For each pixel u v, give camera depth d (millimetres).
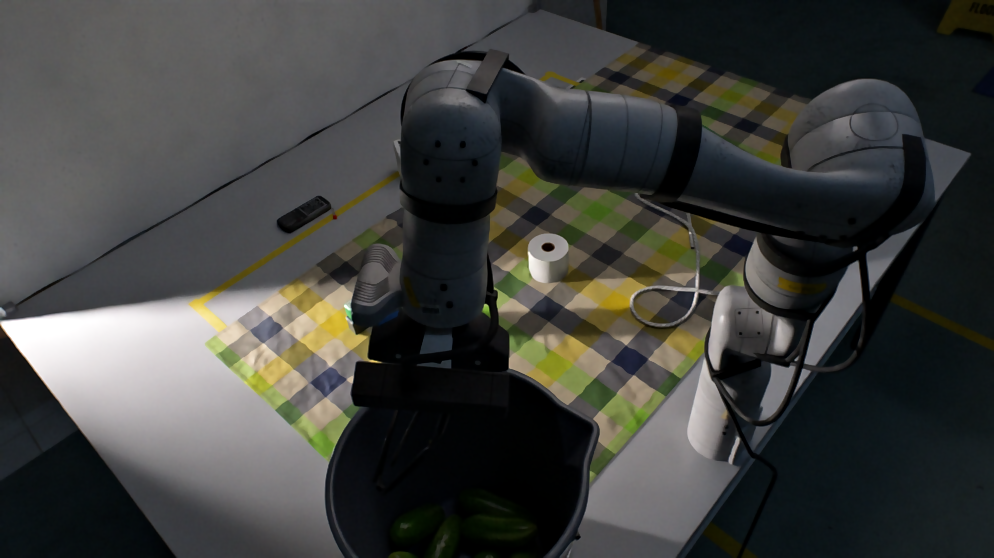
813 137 521
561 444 882
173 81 1480
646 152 481
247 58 1578
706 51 3367
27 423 2096
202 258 1508
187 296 1429
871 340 2102
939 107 2915
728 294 902
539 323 1315
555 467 924
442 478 1042
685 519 1032
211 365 1297
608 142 477
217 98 1567
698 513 1037
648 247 1439
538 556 967
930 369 2017
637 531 1024
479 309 591
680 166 483
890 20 3455
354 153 1746
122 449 1182
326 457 1144
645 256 1421
